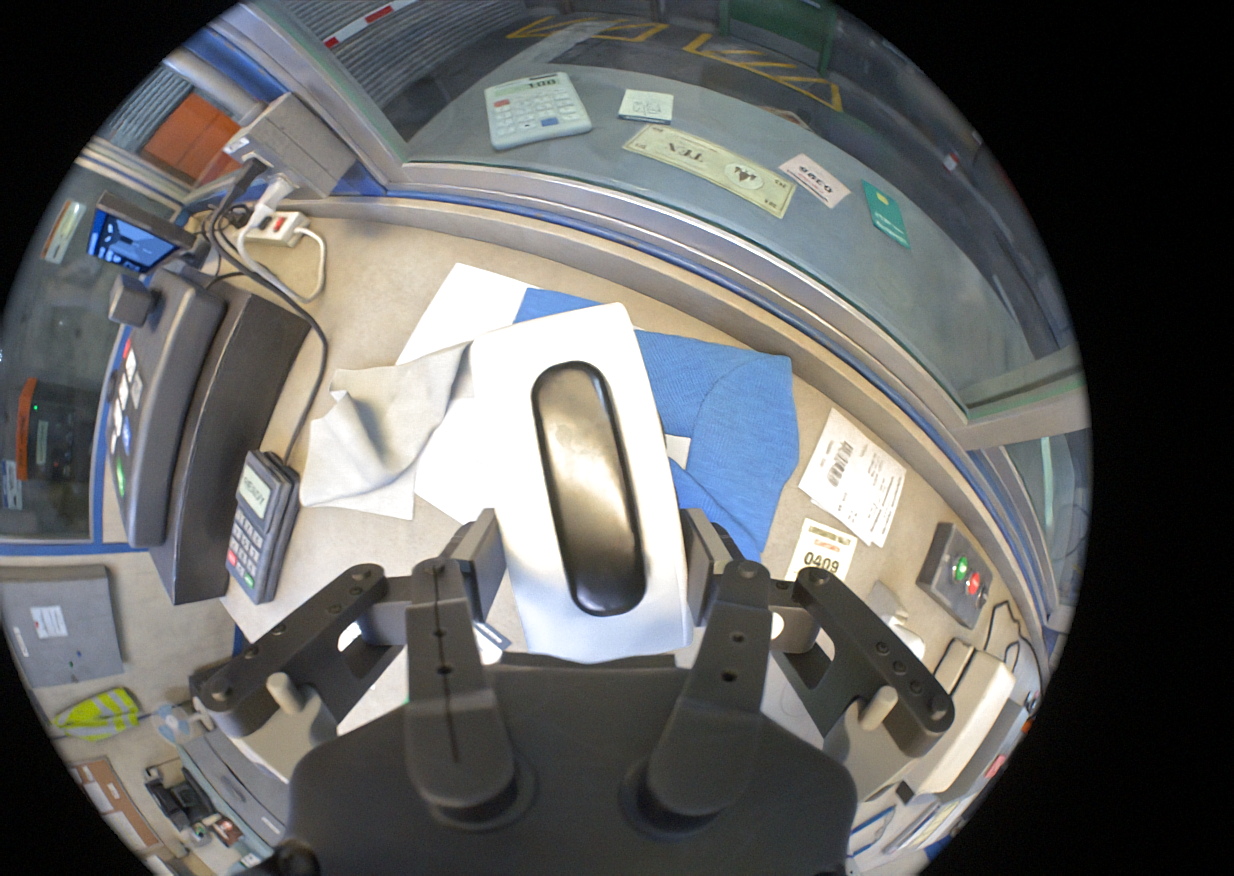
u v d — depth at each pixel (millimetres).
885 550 216
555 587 109
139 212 202
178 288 220
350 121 176
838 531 231
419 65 1484
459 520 303
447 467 308
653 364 272
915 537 206
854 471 228
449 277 320
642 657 57
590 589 98
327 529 337
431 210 282
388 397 315
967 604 151
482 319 309
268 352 319
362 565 84
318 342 356
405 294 331
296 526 349
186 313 218
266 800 728
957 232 660
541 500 110
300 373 360
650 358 272
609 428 97
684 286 233
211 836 430
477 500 301
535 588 110
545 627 110
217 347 267
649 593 104
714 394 256
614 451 97
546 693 51
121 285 150
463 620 60
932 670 176
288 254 393
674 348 268
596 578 98
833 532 232
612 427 98
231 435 318
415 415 312
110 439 274
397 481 318
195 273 319
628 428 106
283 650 54
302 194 225
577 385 100
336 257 363
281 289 281
